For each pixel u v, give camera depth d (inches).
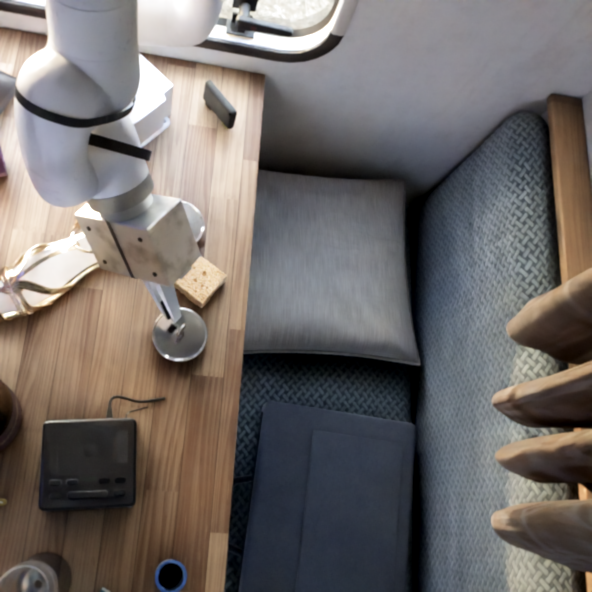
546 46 40.15
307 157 53.38
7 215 37.39
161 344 36.16
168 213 30.29
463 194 49.31
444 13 38.14
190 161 40.70
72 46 23.51
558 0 36.76
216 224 39.74
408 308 50.37
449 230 50.84
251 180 41.12
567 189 41.80
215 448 35.69
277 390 48.45
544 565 35.40
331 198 50.97
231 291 38.62
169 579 33.27
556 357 36.63
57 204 28.01
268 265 47.64
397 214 52.53
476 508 41.74
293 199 50.16
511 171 43.58
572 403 30.77
